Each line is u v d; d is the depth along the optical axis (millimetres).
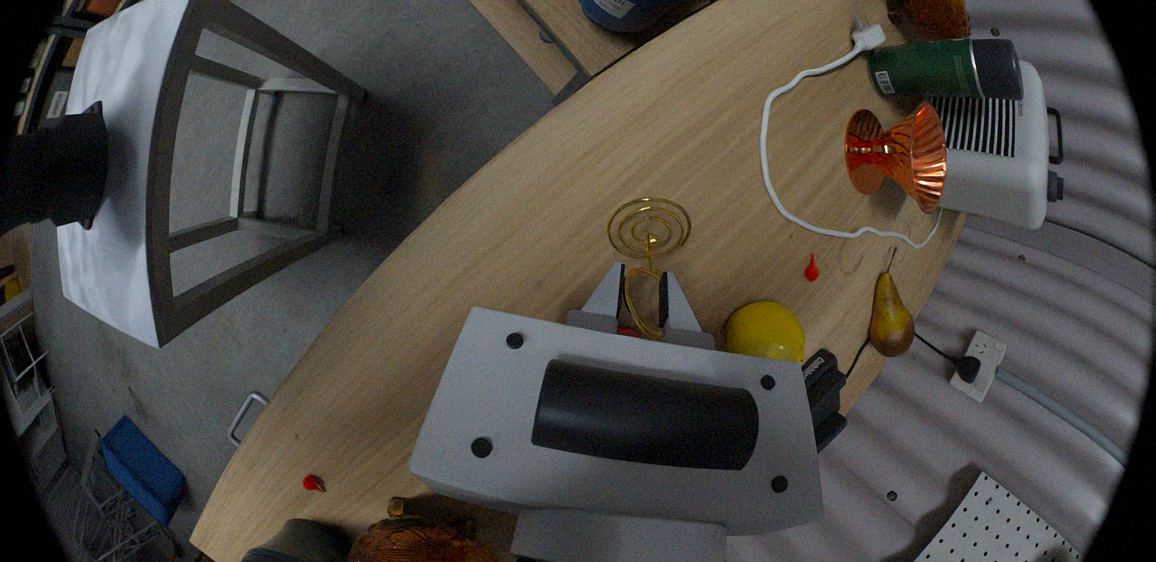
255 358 1008
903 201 349
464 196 229
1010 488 141
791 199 294
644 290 281
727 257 292
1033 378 192
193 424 965
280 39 385
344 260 1024
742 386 119
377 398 252
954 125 241
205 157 768
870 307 378
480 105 1003
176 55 175
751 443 93
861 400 451
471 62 956
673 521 73
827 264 330
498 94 1006
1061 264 197
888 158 258
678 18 684
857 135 293
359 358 240
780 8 239
